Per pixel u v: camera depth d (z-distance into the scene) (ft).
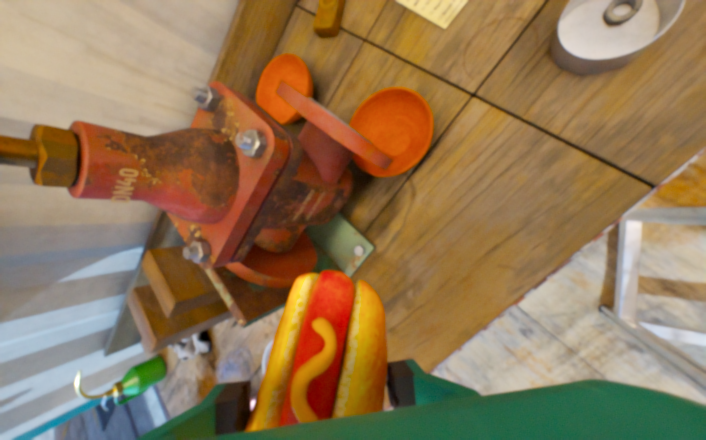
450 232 1.051
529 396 0.215
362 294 0.320
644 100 0.763
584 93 0.832
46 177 0.362
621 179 0.790
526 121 0.922
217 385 0.329
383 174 1.026
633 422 0.178
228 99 0.577
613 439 0.165
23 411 2.318
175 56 1.390
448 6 1.042
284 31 1.534
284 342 0.309
